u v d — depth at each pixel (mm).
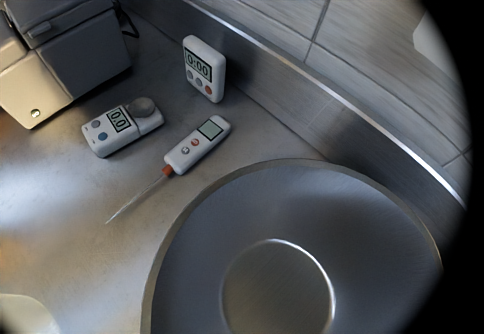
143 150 333
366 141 247
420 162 207
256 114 357
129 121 323
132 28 462
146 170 318
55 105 352
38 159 331
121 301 245
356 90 256
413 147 212
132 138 330
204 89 358
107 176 316
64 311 239
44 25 254
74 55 318
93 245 274
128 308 242
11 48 252
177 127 350
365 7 192
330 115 267
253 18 307
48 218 290
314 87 260
